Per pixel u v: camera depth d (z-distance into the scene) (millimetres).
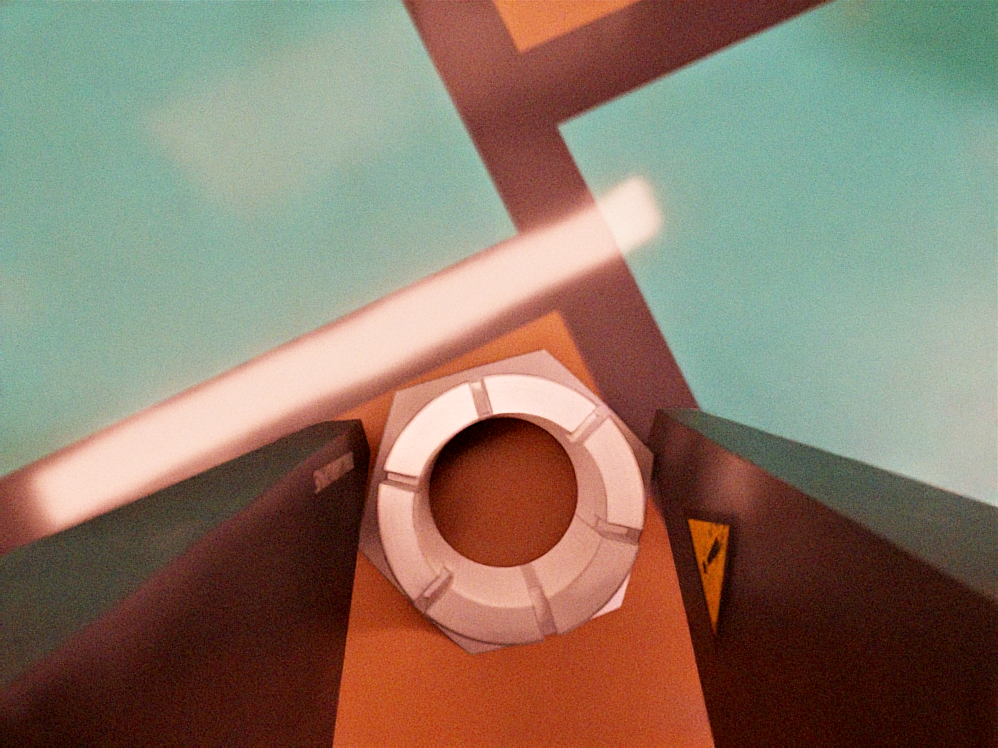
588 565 97
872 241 133
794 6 135
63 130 123
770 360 129
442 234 126
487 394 98
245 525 59
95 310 121
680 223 130
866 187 133
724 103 132
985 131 136
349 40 128
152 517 57
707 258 130
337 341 124
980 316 133
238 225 124
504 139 129
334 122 126
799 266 131
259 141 125
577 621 96
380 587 121
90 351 120
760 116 133
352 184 126
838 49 135
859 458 129
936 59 136
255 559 61
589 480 110
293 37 127
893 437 130
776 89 133
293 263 124
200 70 125
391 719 120
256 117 125
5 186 121
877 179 134
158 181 123
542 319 127
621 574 97
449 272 126
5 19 123
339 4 128
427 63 128
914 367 131
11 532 117
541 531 124
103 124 123
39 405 119
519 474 124
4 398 119
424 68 128
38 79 123
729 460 77
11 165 121
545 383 98
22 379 119
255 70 126
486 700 121
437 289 126
